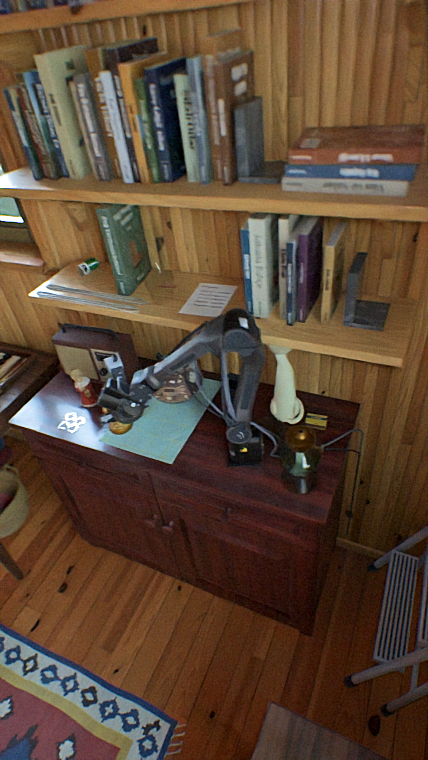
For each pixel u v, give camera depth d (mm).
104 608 1747
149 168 932
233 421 1068
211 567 1514
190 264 1264
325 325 1012
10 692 1560
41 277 1568
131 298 1201
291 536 1174
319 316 1041
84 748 1419
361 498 1600
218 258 1219
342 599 1675
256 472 1171
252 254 967
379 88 829
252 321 959
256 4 827
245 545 1315
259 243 944
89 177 1039
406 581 1459
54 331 1746
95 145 949
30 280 1603
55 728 1467
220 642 1611
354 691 1458
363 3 765
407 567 1493
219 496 1193
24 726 1481
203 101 822
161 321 1119
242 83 837
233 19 857
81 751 1414
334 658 1534
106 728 1453
